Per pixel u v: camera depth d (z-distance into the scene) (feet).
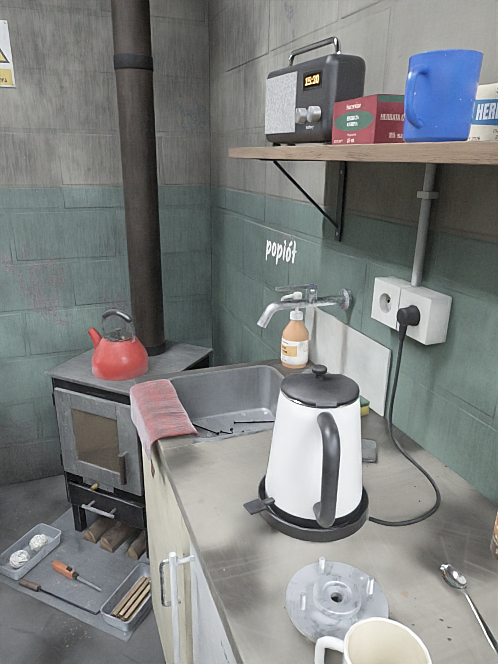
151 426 3.443
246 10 5.234
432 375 3.141
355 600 1.970
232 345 6.923
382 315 3.308
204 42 6.467
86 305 7.025
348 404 2.347
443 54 1.809
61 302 6.891
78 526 6.523
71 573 5.785
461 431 2.955
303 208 4.523
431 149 1.779
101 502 6.064
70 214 6.569
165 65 6.395
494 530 2.362
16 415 7.175
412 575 2.269
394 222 3.336
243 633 1.985
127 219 5.755
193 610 3.060
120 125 5.432
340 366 4.135
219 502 2.732
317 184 4.230
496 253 2.579
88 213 6.642
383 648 1.723
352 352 3.935
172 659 4.063
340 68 2.857
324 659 1.886
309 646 1.935
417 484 2.900
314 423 2.338
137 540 6.191
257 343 5.995
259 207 5.477
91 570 5.945
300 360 4.411
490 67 2.489
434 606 2.113
